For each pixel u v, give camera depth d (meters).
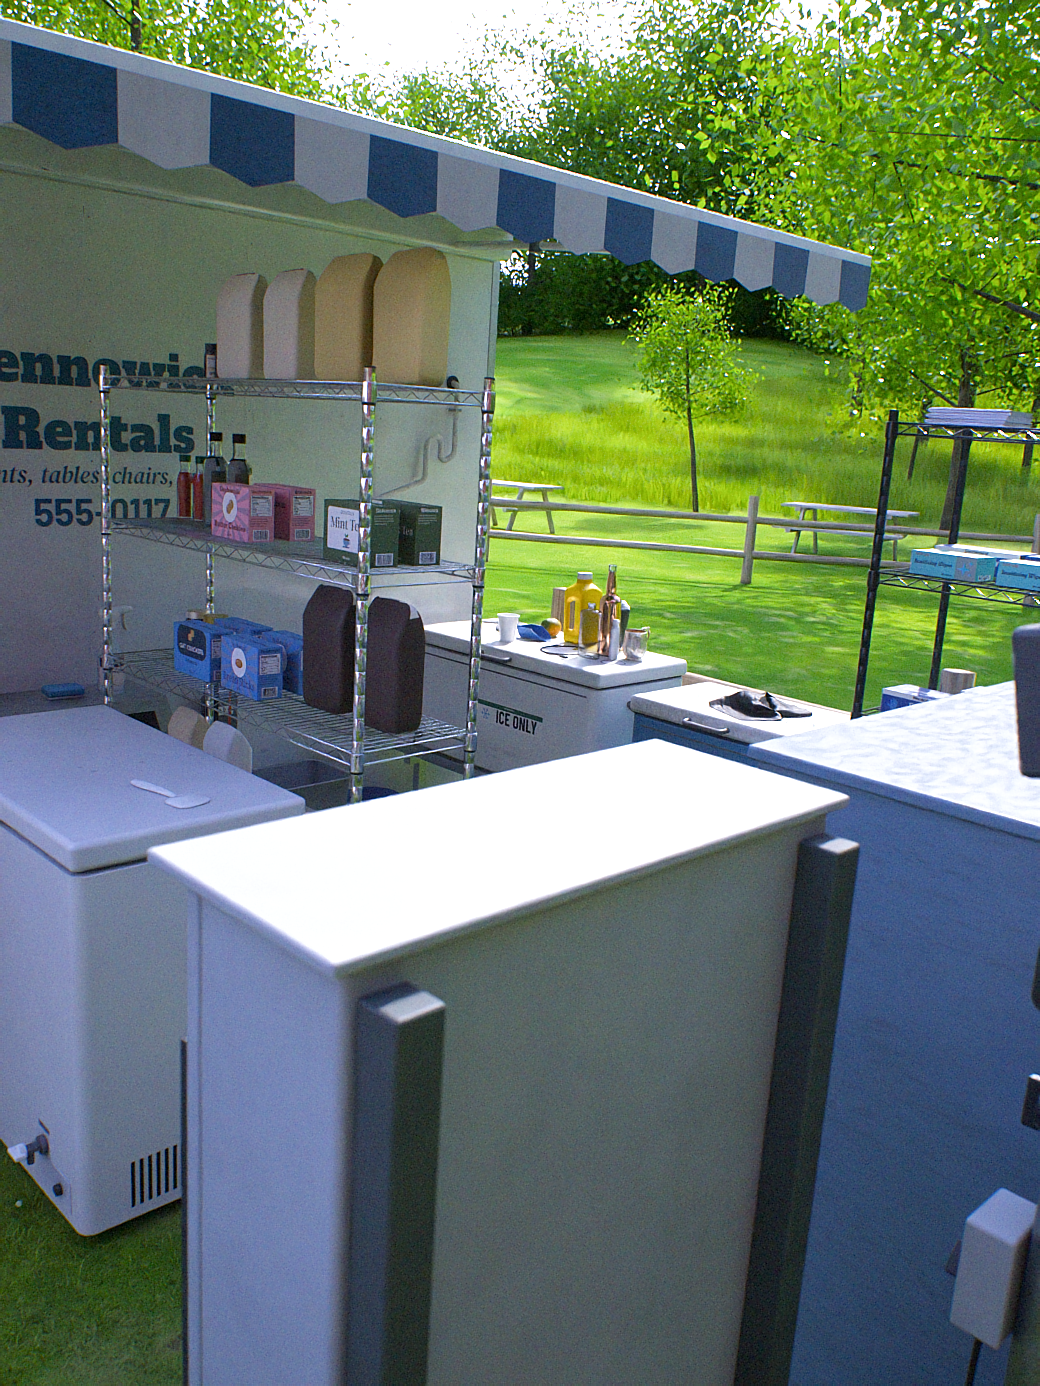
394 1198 0.707
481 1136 0.814
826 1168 1.578
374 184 2.181
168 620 3.875
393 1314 0.727
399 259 2.518
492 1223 0.842
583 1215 0.919
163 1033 2.287
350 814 0.934
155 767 2.556
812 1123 1.075
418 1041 0.695
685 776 1.094
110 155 3.341
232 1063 0.808
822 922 1.026
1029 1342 1.113
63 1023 2.203
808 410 36.665
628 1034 0.913
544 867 0.846
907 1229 1.497
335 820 0.918
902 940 1.460
